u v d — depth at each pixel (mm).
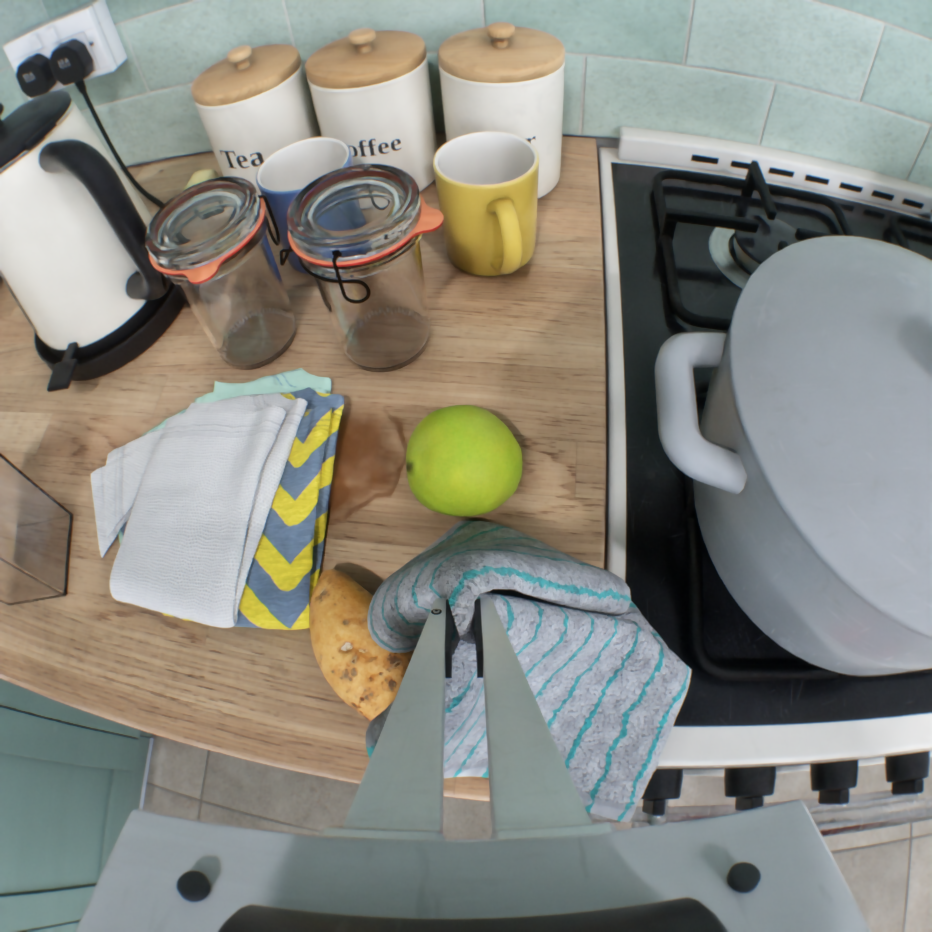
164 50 497
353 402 438
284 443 393
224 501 374
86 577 381
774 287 273
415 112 475
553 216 525
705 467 254
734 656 347
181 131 599
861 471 217
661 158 570
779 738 321
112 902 72
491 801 136
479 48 432
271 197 426
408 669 178
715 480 255
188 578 354
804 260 281
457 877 88
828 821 396
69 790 791
